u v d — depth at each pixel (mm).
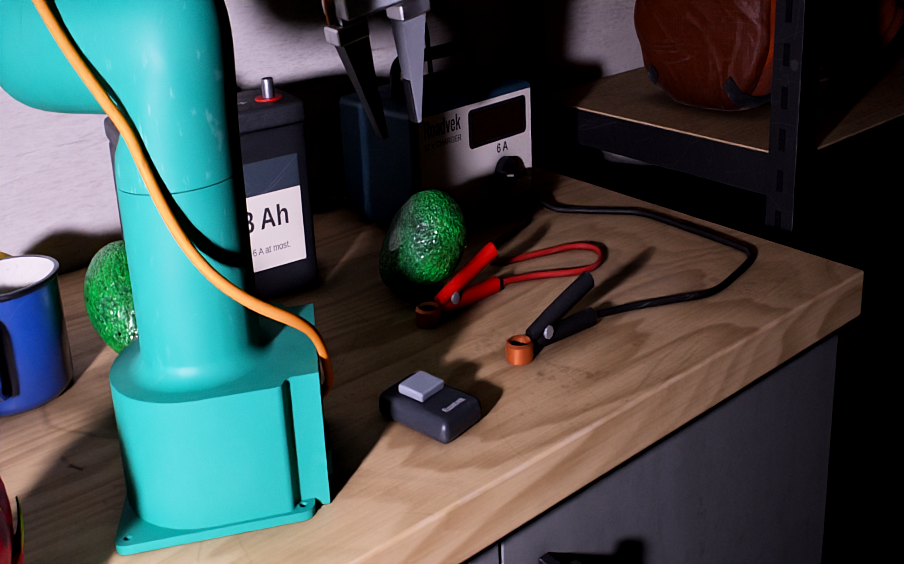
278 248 902
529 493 644
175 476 574
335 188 1216
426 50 1057
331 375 623
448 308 850
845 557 1450
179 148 542
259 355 606
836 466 1357
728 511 857
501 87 1060
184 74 533
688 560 829
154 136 537
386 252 875
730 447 838
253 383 576
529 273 915
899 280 1373
